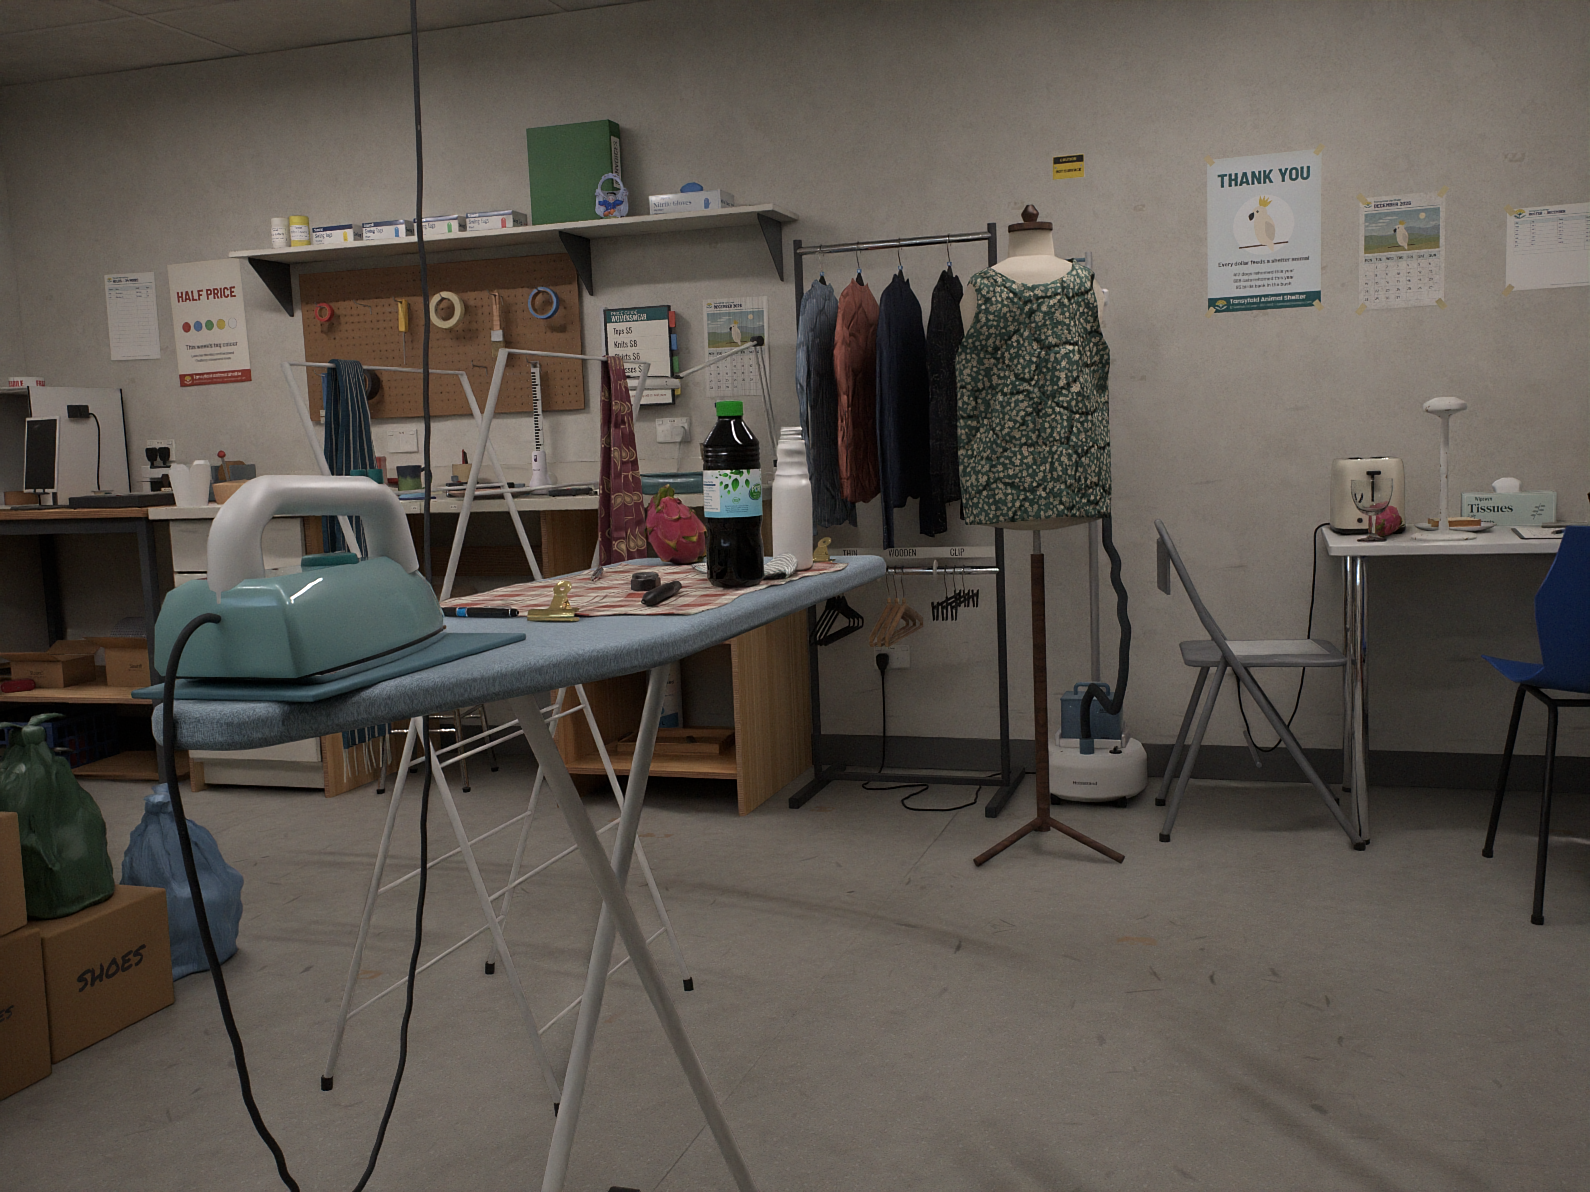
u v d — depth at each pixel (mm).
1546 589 2926
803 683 4521
